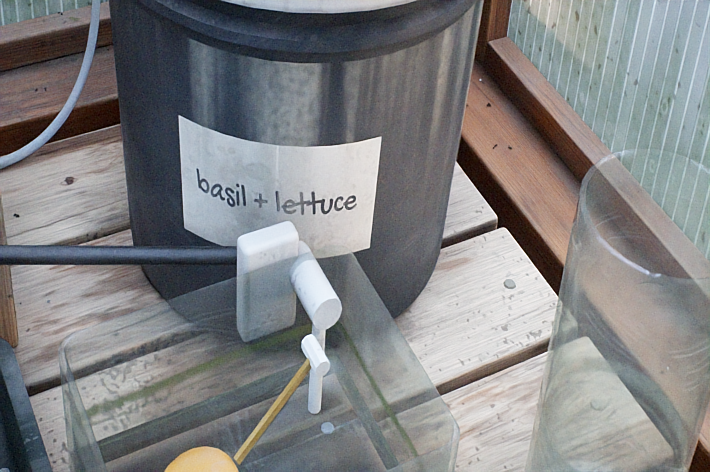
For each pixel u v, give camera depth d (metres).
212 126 0.574
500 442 0.619
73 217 0.714
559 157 0.789
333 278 0.623
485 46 0.844
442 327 0.673
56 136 0.792
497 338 0.670
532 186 0.766
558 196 0.761
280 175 0.580
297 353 0.651
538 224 0.741
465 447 0.615
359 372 0.645
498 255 0.718
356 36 0.537
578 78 0.782
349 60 0.549
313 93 0.555
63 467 0.588
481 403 0.636
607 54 0.749
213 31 0.536
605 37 0.747
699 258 0.699
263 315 0.583
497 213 0.776
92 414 0.555
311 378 0.591
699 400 0.503
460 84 0.619
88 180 0.738
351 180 0.588
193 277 0.636
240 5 0.531
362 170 0.588
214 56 0.551
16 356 0.635
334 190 0.589
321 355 0.549
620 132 0.752
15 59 0.808
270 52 0.542
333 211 0.596
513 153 0.788
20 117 0.776
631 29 0.723
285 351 0.652
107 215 0.717
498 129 0.805
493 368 0.663
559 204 0.755
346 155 0.579
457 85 0.613
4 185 0.729
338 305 0.563
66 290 0.671
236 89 0.557
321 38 0.533
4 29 0.807
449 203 0.748
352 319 0.646
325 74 0.550
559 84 0.803
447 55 0.587
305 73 0.548
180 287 0.648
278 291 0.580
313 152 0.573
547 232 0.736
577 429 0.595
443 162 0.637
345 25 0.537
